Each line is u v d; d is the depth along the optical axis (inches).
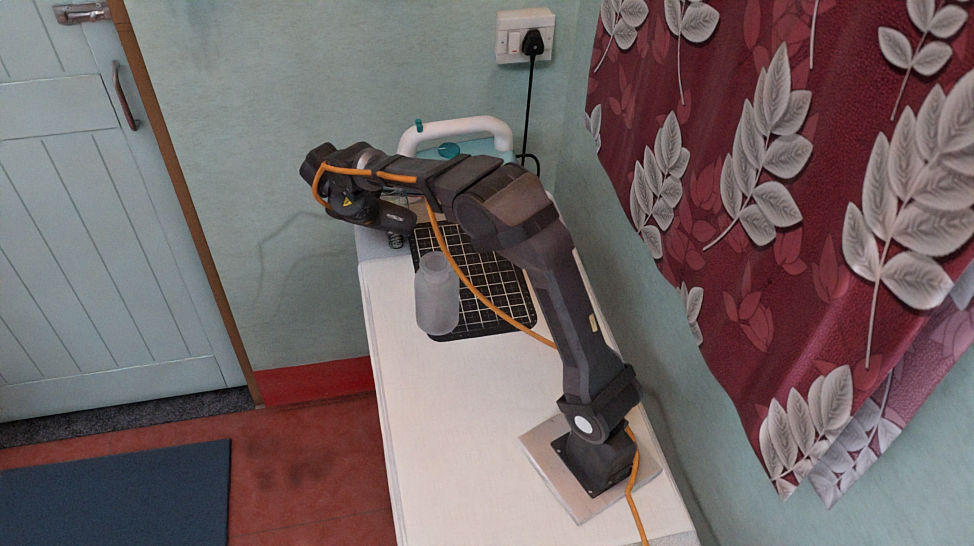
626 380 34.00
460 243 49.40
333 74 51.86
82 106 52.54
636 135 34.12
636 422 40.38
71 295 65.99
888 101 18.55
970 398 22.33
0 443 75.57
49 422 77.53
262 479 74.27
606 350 33.24
